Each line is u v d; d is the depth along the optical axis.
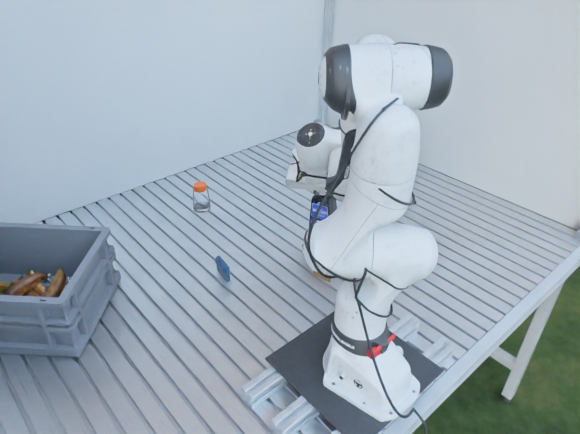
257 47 1.968
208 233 1.618
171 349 1.215
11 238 1.344
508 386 2.063
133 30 1.601
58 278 1.287
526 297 1.377
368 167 0.761
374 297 0.932
